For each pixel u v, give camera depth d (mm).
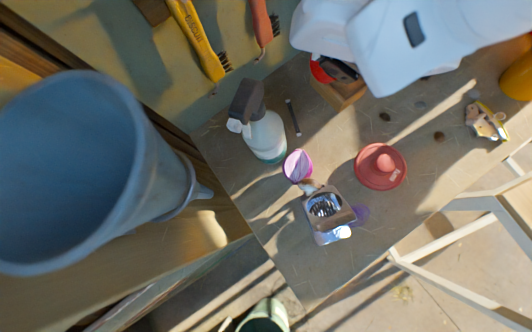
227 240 438
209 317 1217
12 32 223
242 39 387
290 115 490
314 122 477
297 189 446
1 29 213
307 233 422
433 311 1070
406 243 1161
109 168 180
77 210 151
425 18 121
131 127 163
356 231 410
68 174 155
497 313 512
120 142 175
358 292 1139
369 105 468
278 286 1204
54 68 263
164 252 244
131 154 189
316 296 393
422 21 122
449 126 431
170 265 238
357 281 1152
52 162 147
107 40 261
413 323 1070
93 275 158
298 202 440
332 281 395
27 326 112
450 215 1162
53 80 124
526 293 1033
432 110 444
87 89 130
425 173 417
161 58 322
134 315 453
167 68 341
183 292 1273
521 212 344
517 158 1181
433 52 129
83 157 162
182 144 558
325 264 404
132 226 129
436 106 445
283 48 477
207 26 326
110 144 172
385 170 383
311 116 482
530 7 96
